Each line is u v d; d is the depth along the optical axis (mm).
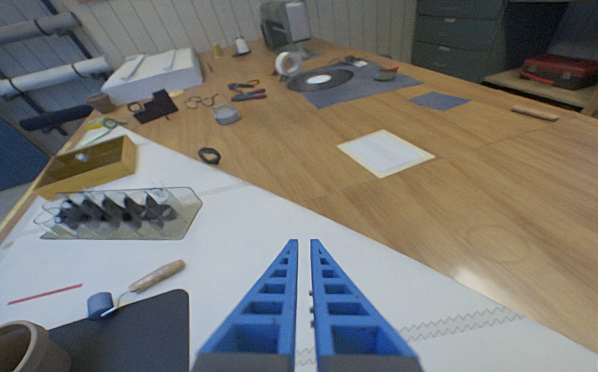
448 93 857
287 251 109
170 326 405
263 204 592
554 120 633
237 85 1288
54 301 485
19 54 2016
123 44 2146
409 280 397
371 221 499
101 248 575
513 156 569
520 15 1918
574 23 1996
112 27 2053
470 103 781
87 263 547
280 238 506
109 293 453
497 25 1956
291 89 1149
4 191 2531
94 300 430
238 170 722
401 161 622
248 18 2254
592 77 1744
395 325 352
